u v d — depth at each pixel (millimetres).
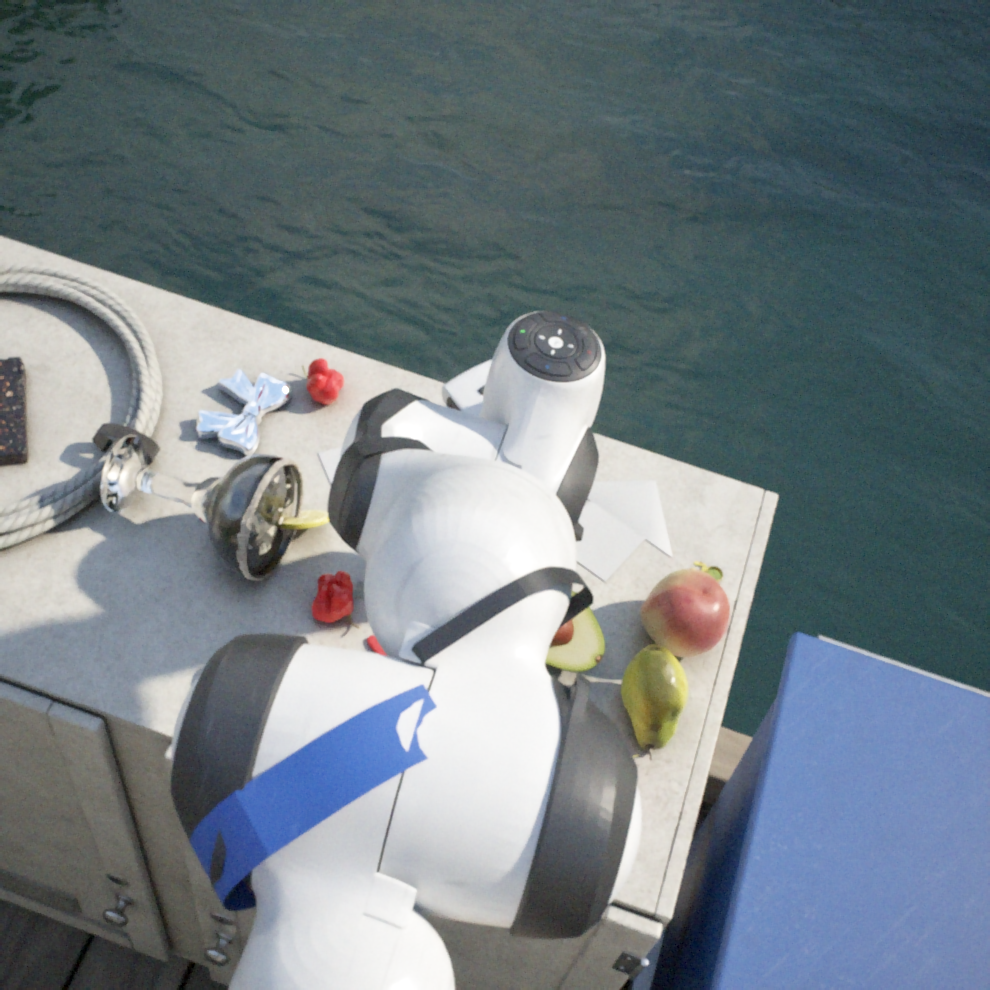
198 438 1301
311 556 1238
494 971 1309
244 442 1283
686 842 1120
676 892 1094
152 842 1381
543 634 614
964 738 1343
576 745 564
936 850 1271
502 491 640
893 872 1253
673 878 1100
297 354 1375
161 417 1310
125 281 1405
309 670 571
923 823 1285
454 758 550
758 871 1239
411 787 545
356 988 517
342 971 520
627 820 559
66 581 1195
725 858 1413
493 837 545
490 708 570
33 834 1464
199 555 1226
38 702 1134
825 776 1302
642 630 1233
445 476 664
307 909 545
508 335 929
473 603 592
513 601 588
